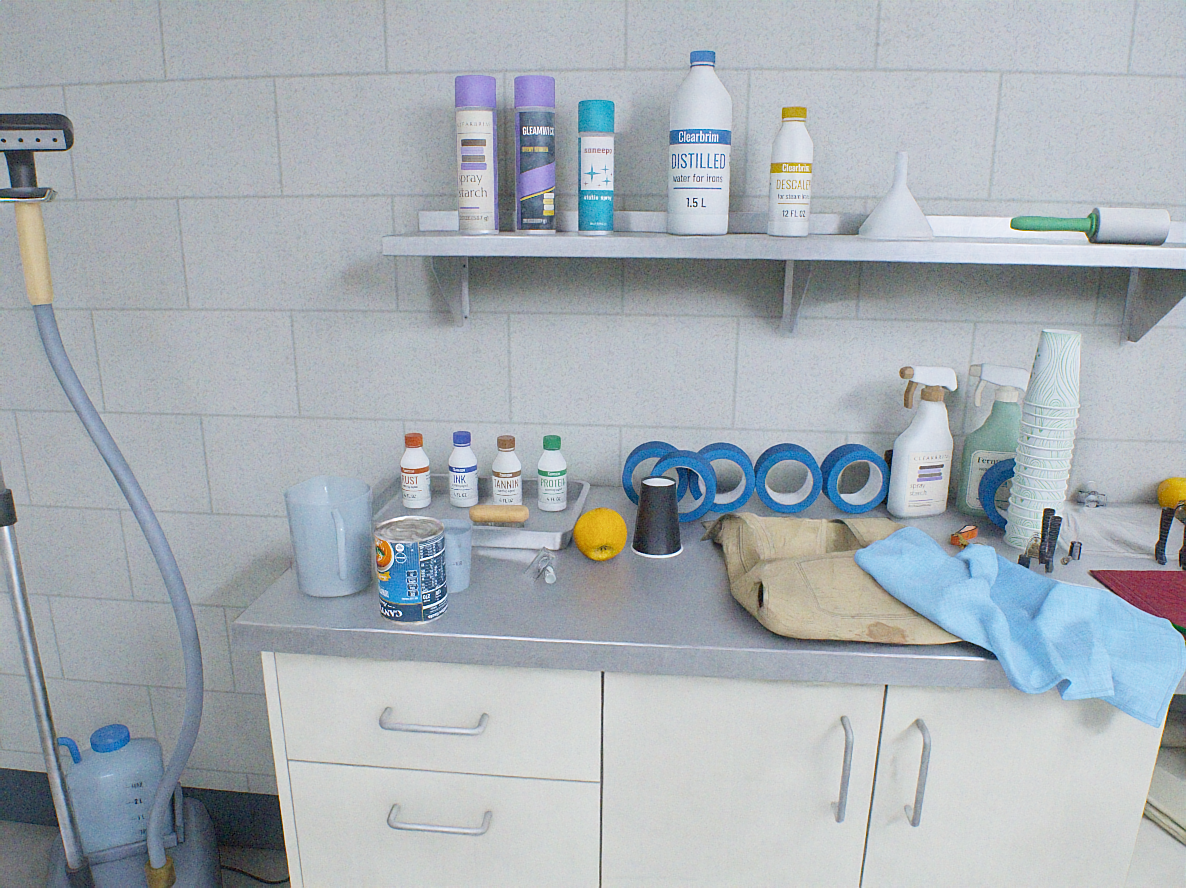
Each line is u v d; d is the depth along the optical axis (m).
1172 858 1.216
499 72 1.448
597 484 1.629
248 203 1.549
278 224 1.554
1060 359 1.245
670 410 1.578
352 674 1.129
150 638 1.820
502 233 1.412
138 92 1.513
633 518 1.460
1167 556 1.286
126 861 1.547
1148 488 1.531
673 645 1.043
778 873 1.151
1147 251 1.219
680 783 1.126
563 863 1.179
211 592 1.774
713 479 1.409
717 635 1.066
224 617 1.787
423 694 1.127
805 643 1.046
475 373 1.594
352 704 1.142
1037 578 1.120
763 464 1.464
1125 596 1.157
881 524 1.257
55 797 1.397
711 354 1.543
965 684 1.018
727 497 1.503
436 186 1.510
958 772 1.084
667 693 1.092
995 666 1.008
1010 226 1.316
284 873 1.872
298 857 1.222
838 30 1.380
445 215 1.508
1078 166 1.399
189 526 1.737
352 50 1.461
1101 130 1.380
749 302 1.512
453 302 1.493
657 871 1.168
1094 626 1.054
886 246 1.254
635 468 1.477
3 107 1.543
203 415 1.669
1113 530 1.370
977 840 1.108
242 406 1.656
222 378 1.644
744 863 1.151
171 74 1.499
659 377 1.563
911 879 1.134
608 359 1.563
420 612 1.087
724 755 1.108
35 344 1.663
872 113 1.409
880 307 1.493
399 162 1.504
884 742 1.082
